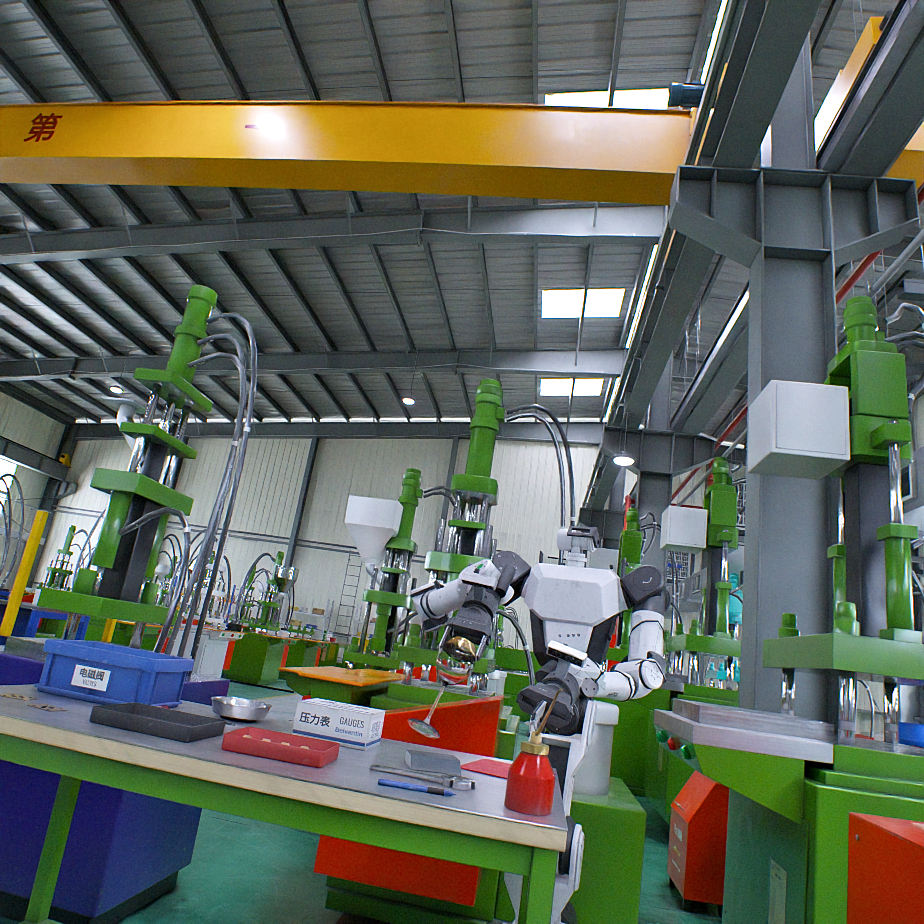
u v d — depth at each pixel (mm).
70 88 8666
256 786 1069
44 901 1566
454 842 1025
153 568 2667
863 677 2407
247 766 1086
